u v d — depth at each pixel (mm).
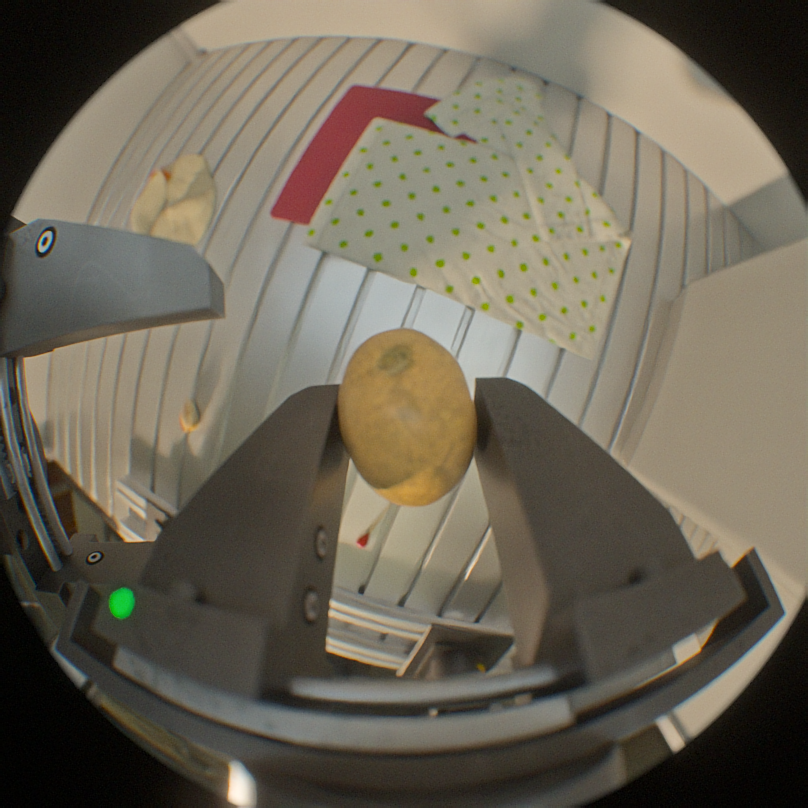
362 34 264
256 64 274
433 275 318
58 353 327
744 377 163
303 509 57
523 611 50
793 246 98
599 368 337
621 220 310
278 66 278
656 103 210
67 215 245
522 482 61
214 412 337
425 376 73
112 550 63
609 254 313
